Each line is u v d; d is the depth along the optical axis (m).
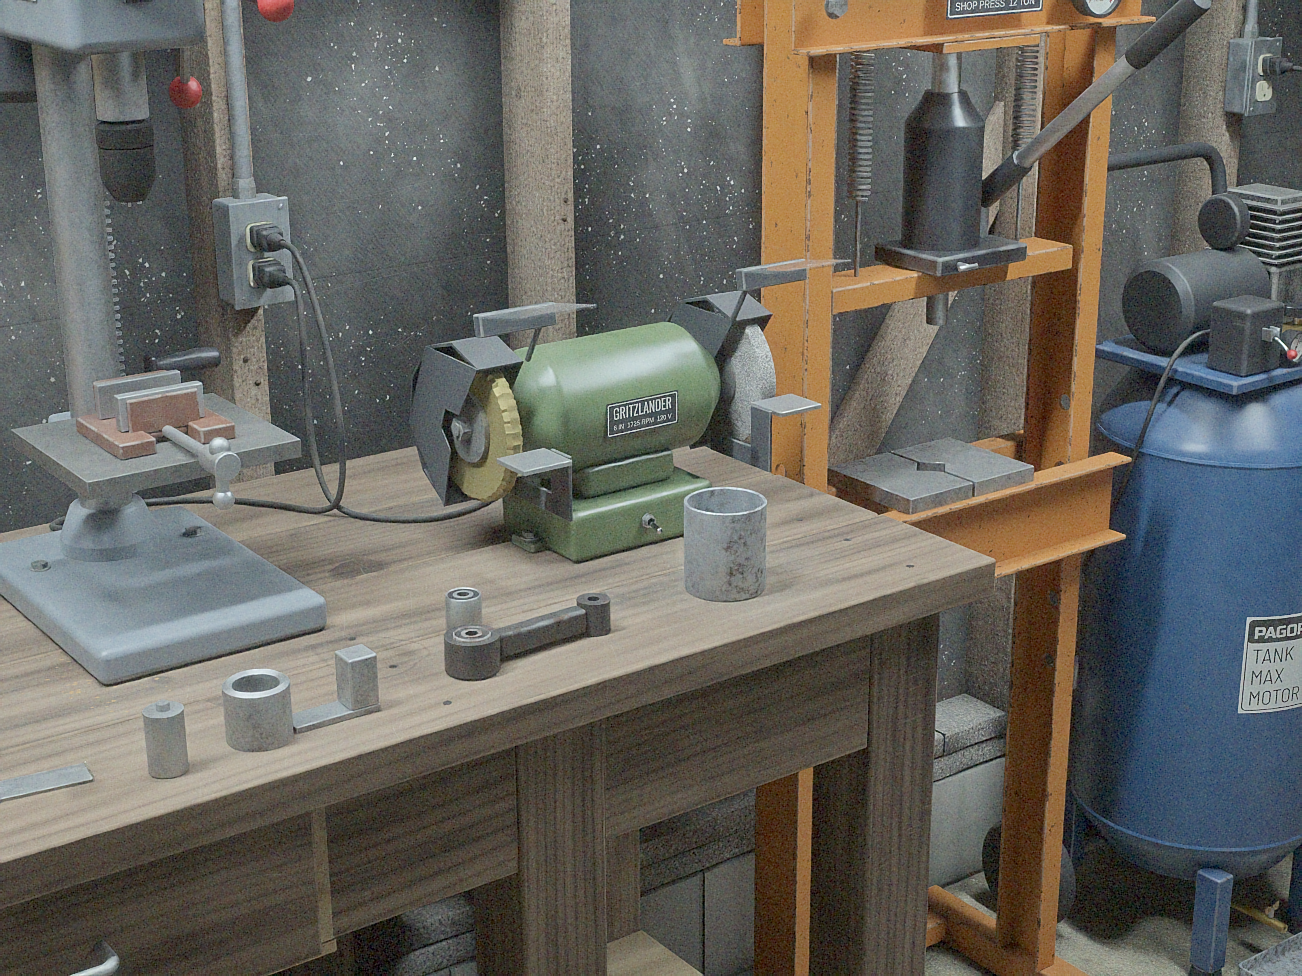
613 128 2.463
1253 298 2.602
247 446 1.699
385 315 2.340
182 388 1.713
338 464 2.212
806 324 2.211
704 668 1.733
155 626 1.696
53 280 2.095
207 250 2.138
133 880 1.474
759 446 1.973
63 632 1.708
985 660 3.078
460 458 1.913
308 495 2.113
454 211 2.360
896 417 2.882
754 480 2.156
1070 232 2.497
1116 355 2.704
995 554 2.473
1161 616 2.700
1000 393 2.939
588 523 1.909
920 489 2.364
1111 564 2.752
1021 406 2.910
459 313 2.399
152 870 1.481
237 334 2.135
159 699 1.633
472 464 1.897
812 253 2.188
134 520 1.853
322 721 1.580
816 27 2.100
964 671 3.120
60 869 1.414
